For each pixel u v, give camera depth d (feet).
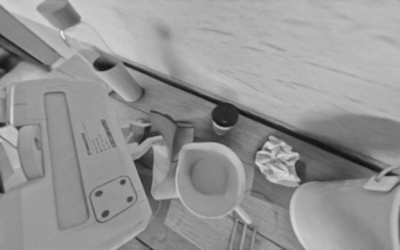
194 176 1.034
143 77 1.495
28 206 0.243
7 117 0.358
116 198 0.332
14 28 4.380
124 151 0.416
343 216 0.564
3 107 0.369
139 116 1.284
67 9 0.659
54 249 0.236
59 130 0.370
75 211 0.290
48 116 0.378
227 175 1.026
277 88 0.937
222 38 0.809
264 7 0.588
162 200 0.985
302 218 0.810
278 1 0.551
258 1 0.581
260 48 0.752
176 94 1.390
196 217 0.938
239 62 0.900
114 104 1.346
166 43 1.074
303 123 1.124
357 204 0.537
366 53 0.560
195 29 0.842
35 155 0.285
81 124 0.401
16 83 0.421
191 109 1.311
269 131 1.202
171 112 1.300
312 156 1.104
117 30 1.231
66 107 0.418
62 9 0.643
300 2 0.523
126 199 0.341
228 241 0.880
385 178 0.503
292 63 0.740
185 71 1.281
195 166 1.064
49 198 0.276
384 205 0.455
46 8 0.640
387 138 0.866
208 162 1.079
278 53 0.729
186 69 1.246
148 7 0.866
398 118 0.726
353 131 0.947
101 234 0.278
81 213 0.292
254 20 0.649
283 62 0.759
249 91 1.099
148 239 0.890
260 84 0.979
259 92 1.055
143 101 1.358
